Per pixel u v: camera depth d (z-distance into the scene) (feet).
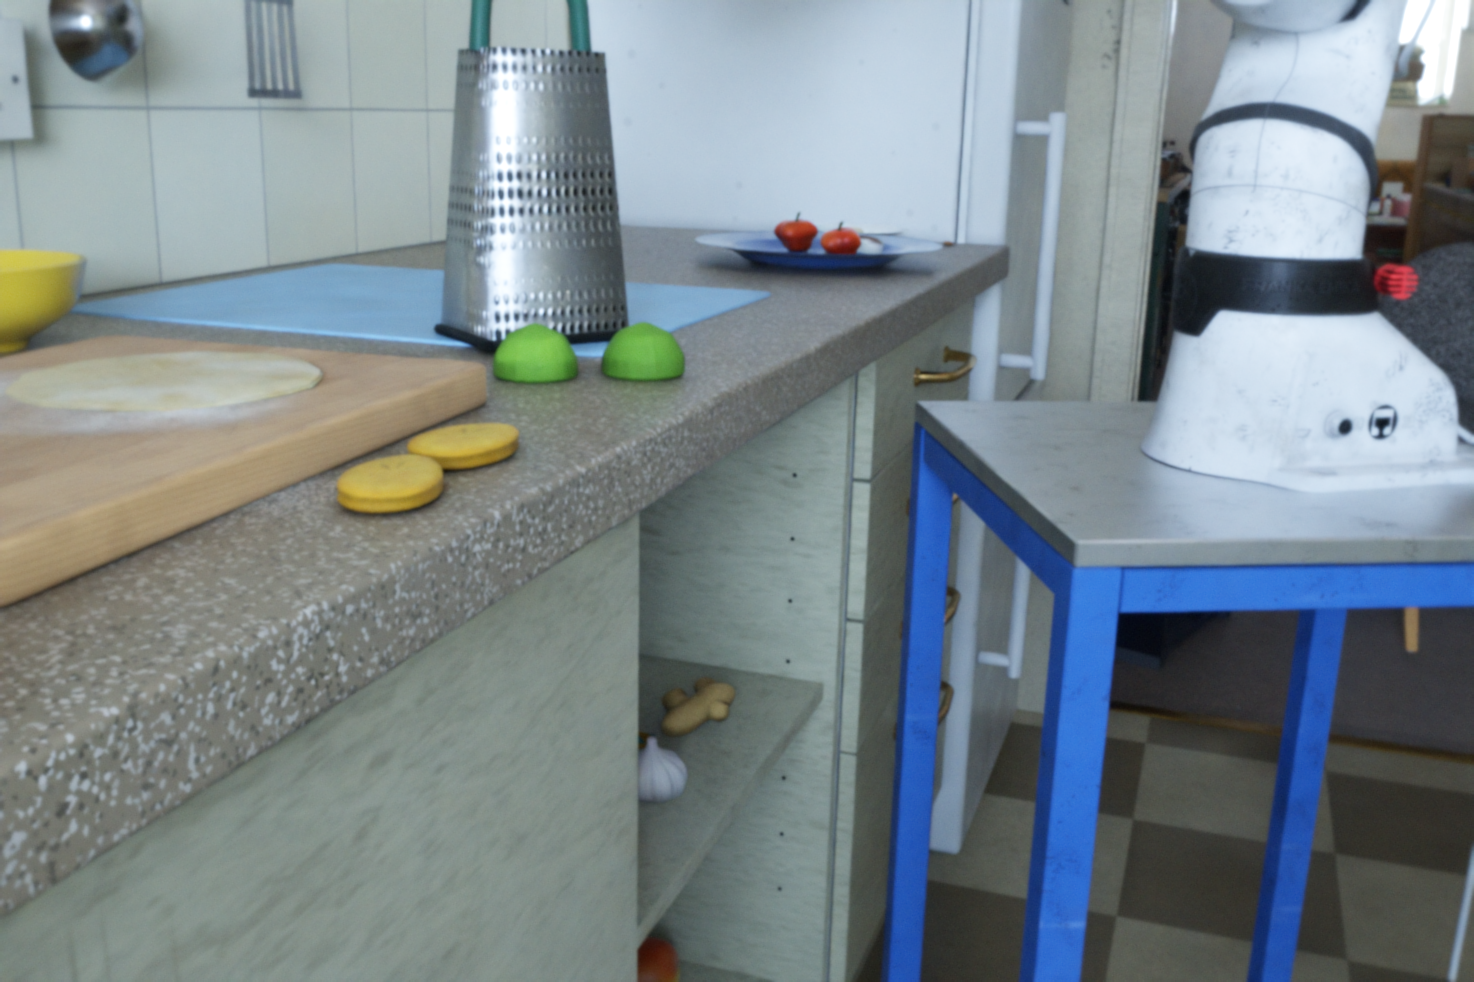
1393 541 2.566
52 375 2.239
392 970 1.971
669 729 4.141
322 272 4.312
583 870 2.586
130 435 1.899
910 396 4.882
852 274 4.631
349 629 1.548
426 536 1.728
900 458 4.836
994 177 5.809
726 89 6.103
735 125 6.128
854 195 6.025
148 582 1.540
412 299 3.756
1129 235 7.681
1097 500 2.767
